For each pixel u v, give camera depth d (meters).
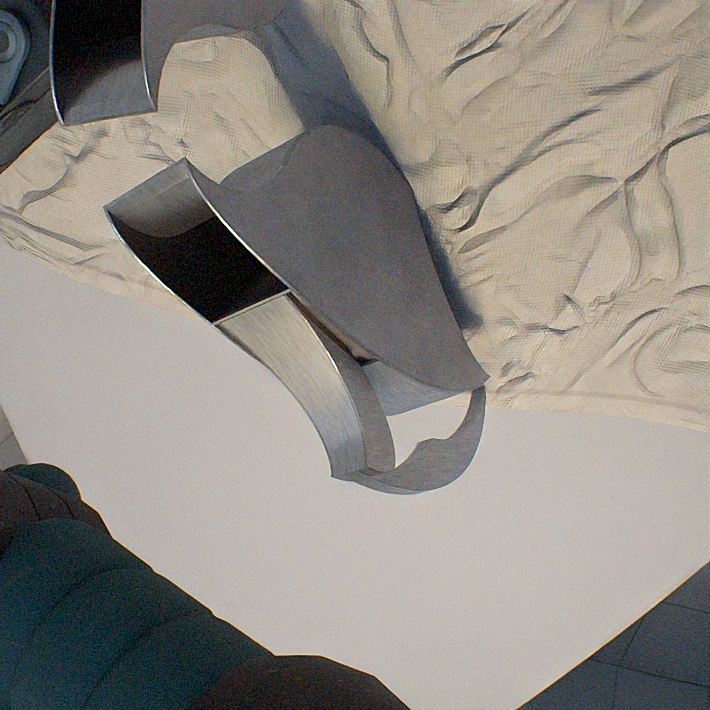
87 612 0.057
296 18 0.263
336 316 0.207
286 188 0.207
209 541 0.389
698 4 0.223
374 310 0.225
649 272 0.266
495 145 0.263
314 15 0.261
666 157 0.247
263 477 0.359
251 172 0.220
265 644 0.413
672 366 0.278
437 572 0.354
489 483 0.325
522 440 0.311
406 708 0.056
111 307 0.343
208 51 0.277
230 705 0.050
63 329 0.357
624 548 0.320
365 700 0.053
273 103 0.279
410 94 0.264
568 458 0.309
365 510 0.350
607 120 0.248
